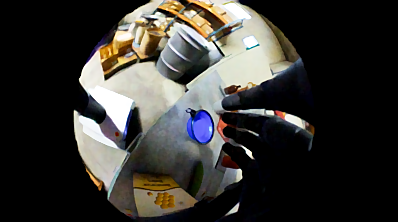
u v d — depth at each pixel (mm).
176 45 609
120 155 477
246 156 86
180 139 225
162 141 183
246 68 621
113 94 433
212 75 527
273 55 684
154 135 171
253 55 458
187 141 243
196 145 268
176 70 982
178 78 1285
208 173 283
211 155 322
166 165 171
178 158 204
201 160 270
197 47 616
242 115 91
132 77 722
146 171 127
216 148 363
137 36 452
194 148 258
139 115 770
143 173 117
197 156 260
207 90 409
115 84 530
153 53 883
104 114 297
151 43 592
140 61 766
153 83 968
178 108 244
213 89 472
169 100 1135
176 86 1287
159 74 1060
